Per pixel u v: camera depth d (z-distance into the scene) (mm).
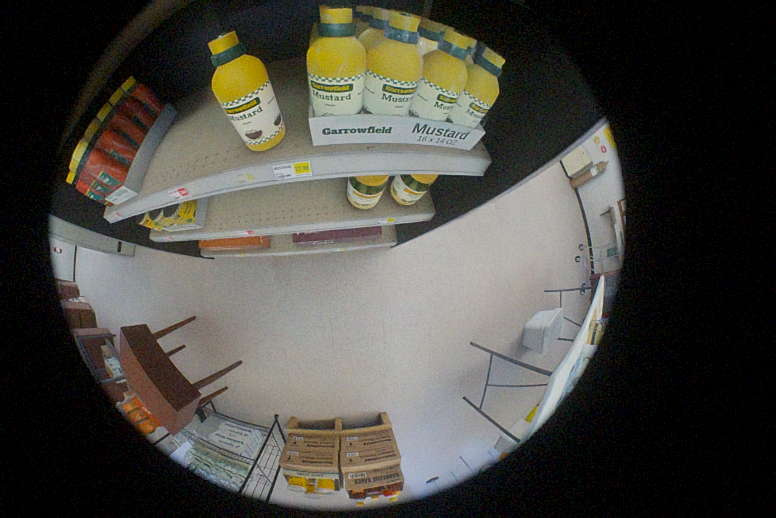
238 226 449
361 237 725
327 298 874
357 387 694
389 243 824
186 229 445
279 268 924
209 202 476
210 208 469
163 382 220
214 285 882
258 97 139
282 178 240
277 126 195
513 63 86
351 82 133
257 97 138
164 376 250
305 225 451
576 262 755
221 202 474
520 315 734
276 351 770
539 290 770
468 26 115
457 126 176
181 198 236
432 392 637
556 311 461
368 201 391
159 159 236
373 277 906
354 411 626
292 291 885
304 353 772
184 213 373
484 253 921
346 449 343
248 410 589
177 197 230
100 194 150
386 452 282
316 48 103
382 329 813
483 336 735
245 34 226
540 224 972
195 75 282
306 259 940
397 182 394
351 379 715
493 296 821
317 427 570
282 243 817
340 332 814
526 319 709
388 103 158
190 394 274
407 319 825
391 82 131
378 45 105
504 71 113
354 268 923
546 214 1006
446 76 113
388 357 755
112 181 138
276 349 774
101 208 190
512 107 135
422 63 110
